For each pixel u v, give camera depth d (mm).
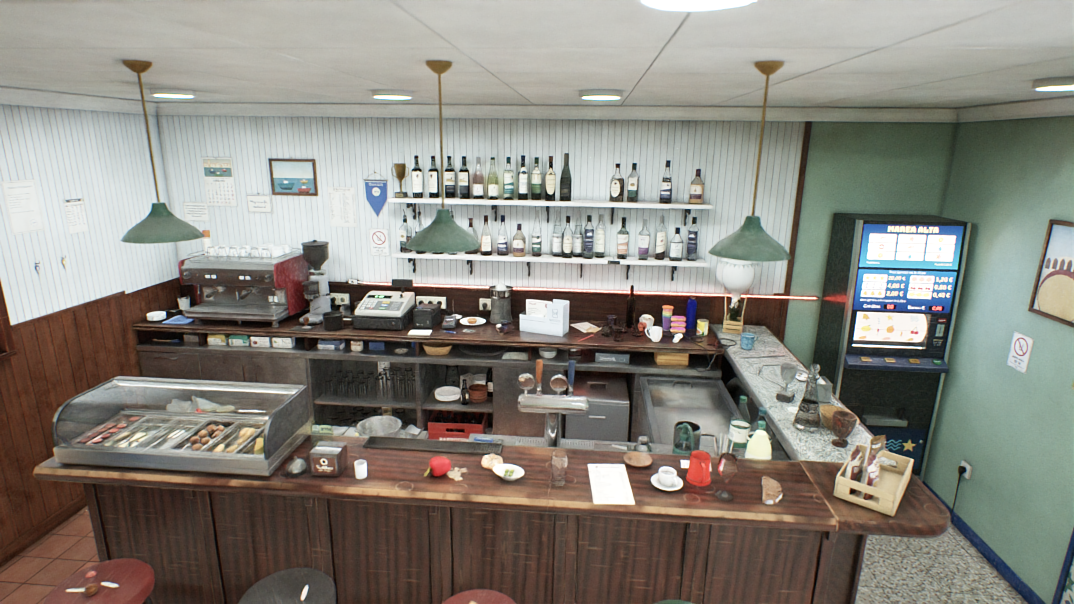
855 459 2209
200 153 4444
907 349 3867
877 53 1729
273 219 4527
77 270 3764
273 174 4430
